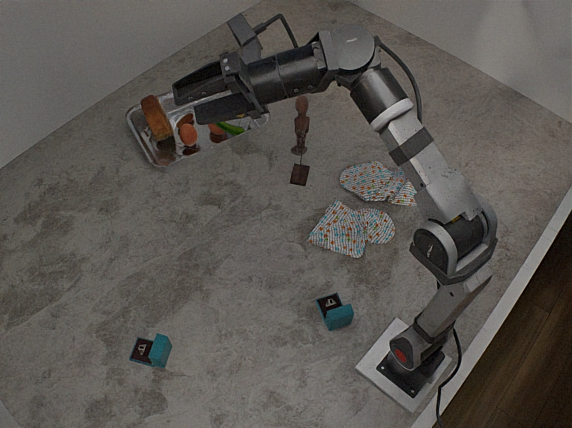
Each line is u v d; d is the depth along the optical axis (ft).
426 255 2.012
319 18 5.161
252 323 3.241
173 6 4.422
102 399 2.919
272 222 3.692
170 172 3.938
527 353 5.662
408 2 4.844
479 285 2.022
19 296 3.289
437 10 4.673
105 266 3.448
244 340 3.173
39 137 4.082
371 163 3.946
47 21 3.529
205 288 3.376
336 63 1.929
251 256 3.526
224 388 2.991
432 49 4.920
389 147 2.018
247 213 3.733
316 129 4.234
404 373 2.889
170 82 4.541
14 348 3.074
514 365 5.579
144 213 3.711
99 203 3.754
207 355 3.109
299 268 3.480
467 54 4.750
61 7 3.554
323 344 3.169
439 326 2.320
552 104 4.417
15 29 3.360
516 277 3.474
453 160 4.078
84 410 2.874
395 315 3.291
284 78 2.009
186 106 4.356
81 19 3.755
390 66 4.739
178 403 2.928
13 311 3.223
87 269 3.429
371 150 4.115
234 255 3.527
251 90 2.062
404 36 5.027
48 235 3.578
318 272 3.465
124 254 3.508
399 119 1.966
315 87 2.051
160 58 4.680
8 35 3.343
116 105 4.362
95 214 3.695
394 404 2.951
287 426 2.869
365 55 1.928
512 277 3.463
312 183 3.905
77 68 3.998
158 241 3.576
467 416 5.245
